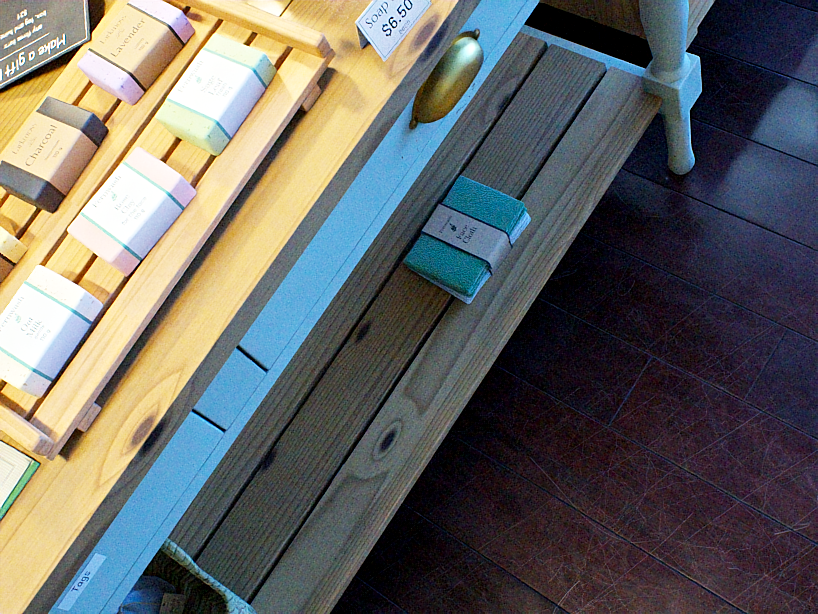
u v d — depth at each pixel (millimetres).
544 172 1439
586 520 1460
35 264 820
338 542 1318
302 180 798
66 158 823
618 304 1573
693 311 1533
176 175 776
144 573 1376
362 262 1473
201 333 771
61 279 771
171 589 1328
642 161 1657
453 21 828
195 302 784
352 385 1400
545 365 1571
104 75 842
